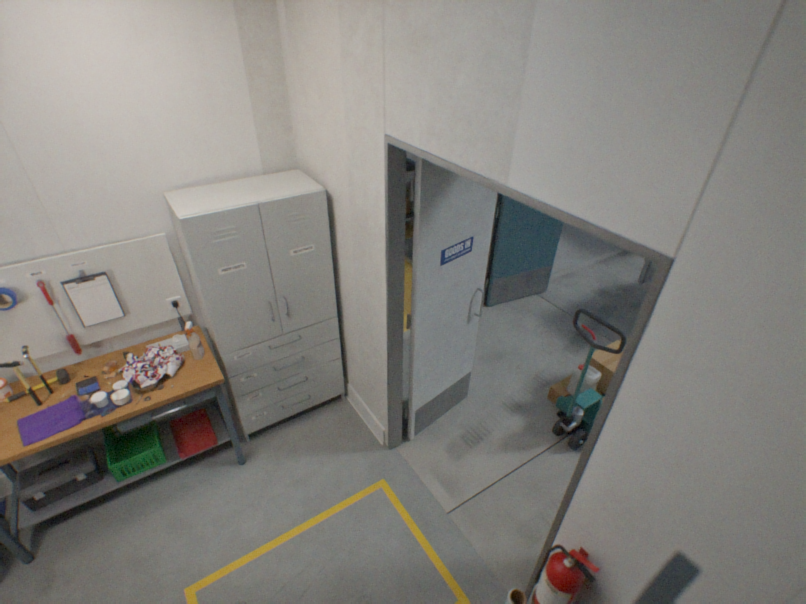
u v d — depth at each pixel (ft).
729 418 3.694
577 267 18.768
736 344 3.461
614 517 5.212
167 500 9.974
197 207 7.981
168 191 8.583
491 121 4.837
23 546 8.701
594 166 3.985
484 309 16.176
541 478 10.574
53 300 8.382
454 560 9.018
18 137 7.150
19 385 8.703
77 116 7.418
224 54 8.105
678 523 4.471
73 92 7.238
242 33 8.093
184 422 10.918
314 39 7.592
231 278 8.693
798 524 3.505
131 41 7.310
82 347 9.364
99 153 7.836
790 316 3.102
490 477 10.574
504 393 12.799
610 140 3.783
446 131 5.508
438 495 10.176
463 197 8.319
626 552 5.232
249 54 8.321
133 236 8.816
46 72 6.945
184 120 8.288
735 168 3.094
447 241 8.593
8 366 7.664
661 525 4.662
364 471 10.653
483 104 4.855
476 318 10.829
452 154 5.552
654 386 4.195
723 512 4.016
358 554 9.084
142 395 8.532
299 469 10.670
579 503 5.663
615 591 5.626
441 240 8.446
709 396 3.777
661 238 3.687
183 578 8.664
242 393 10.308
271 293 9.365
